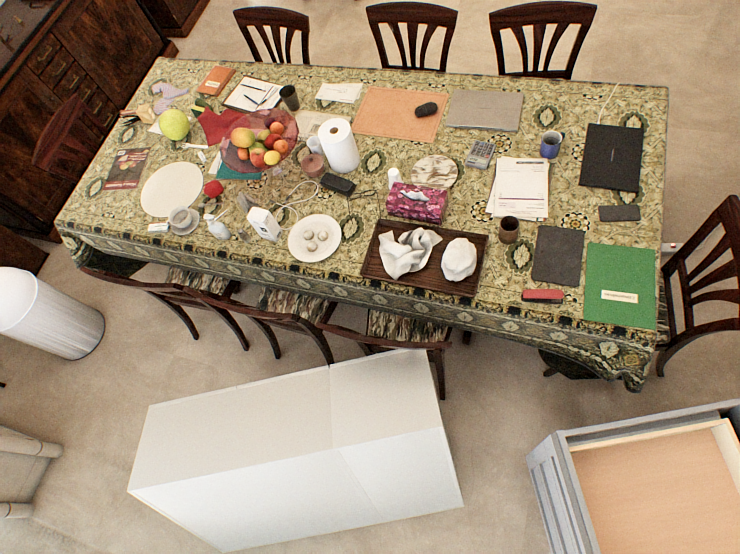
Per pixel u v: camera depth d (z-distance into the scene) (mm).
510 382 2387
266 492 1779
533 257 1838
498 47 2395
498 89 2243
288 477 1710
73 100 2628
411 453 1676
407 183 2102
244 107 2490
